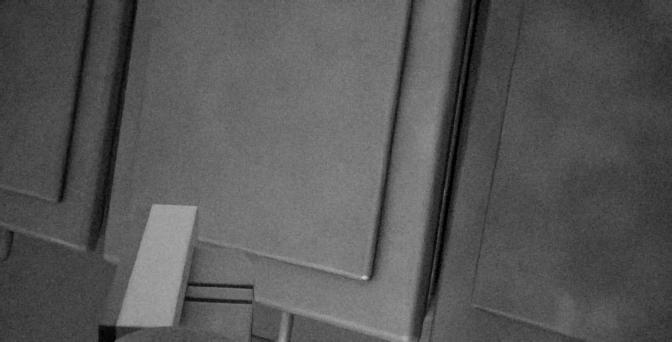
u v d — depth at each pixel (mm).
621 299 969
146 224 159
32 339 2525
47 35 1454
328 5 1182
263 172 1220
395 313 1119
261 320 2130
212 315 147
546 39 1028
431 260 1120
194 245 165
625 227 971
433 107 1109
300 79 1198
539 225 1019
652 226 957
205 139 1275
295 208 1190
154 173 1320
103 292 2397
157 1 1336
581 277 992
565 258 1002
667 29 961
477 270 1054
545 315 1010
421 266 1112
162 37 1327
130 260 149
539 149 1024
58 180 1426
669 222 948
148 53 1356
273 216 1207
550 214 1013
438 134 1108
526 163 1031
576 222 998
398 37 1127
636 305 960
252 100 1236
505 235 1039
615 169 980
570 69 1011
